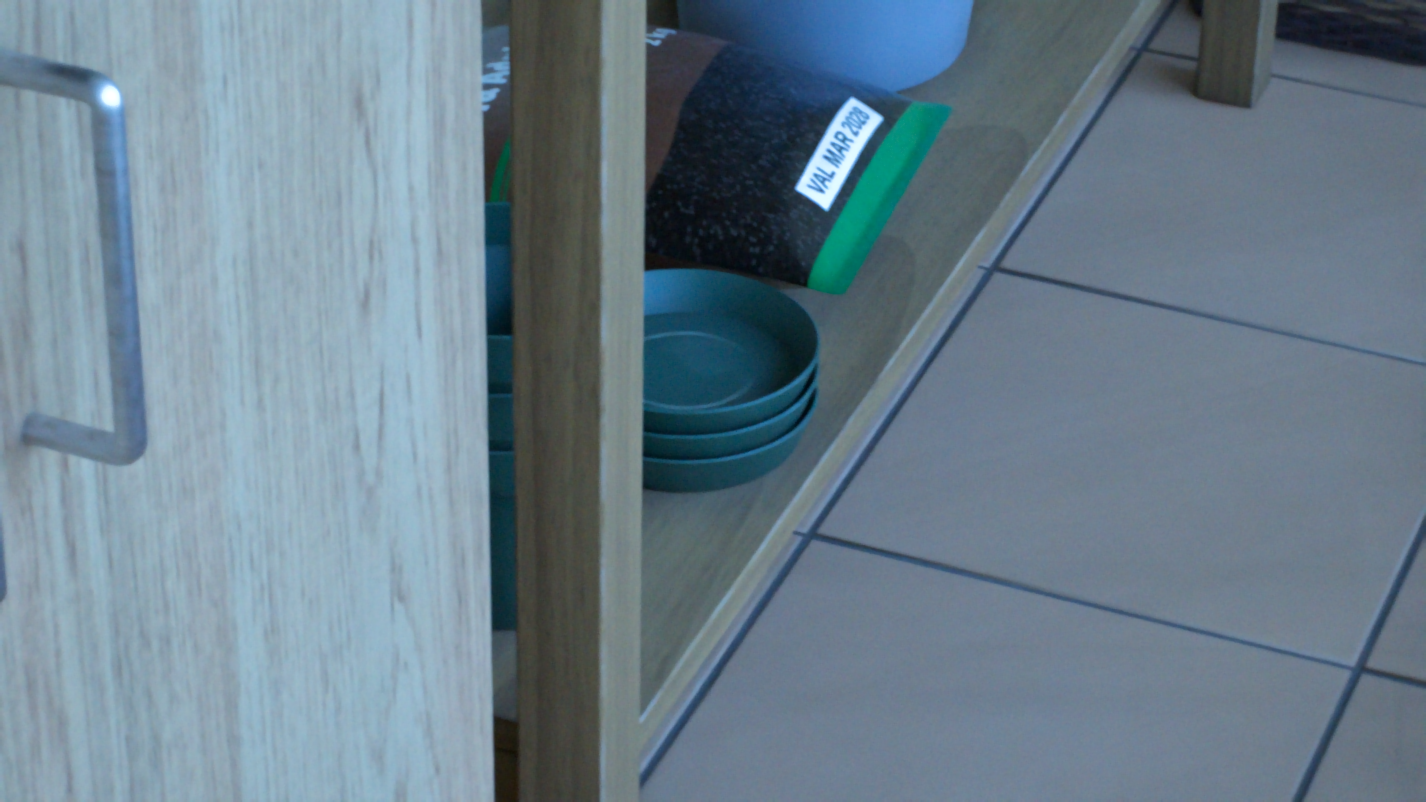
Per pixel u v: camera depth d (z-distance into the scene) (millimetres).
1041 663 2321
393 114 1469
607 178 1677
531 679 1833
